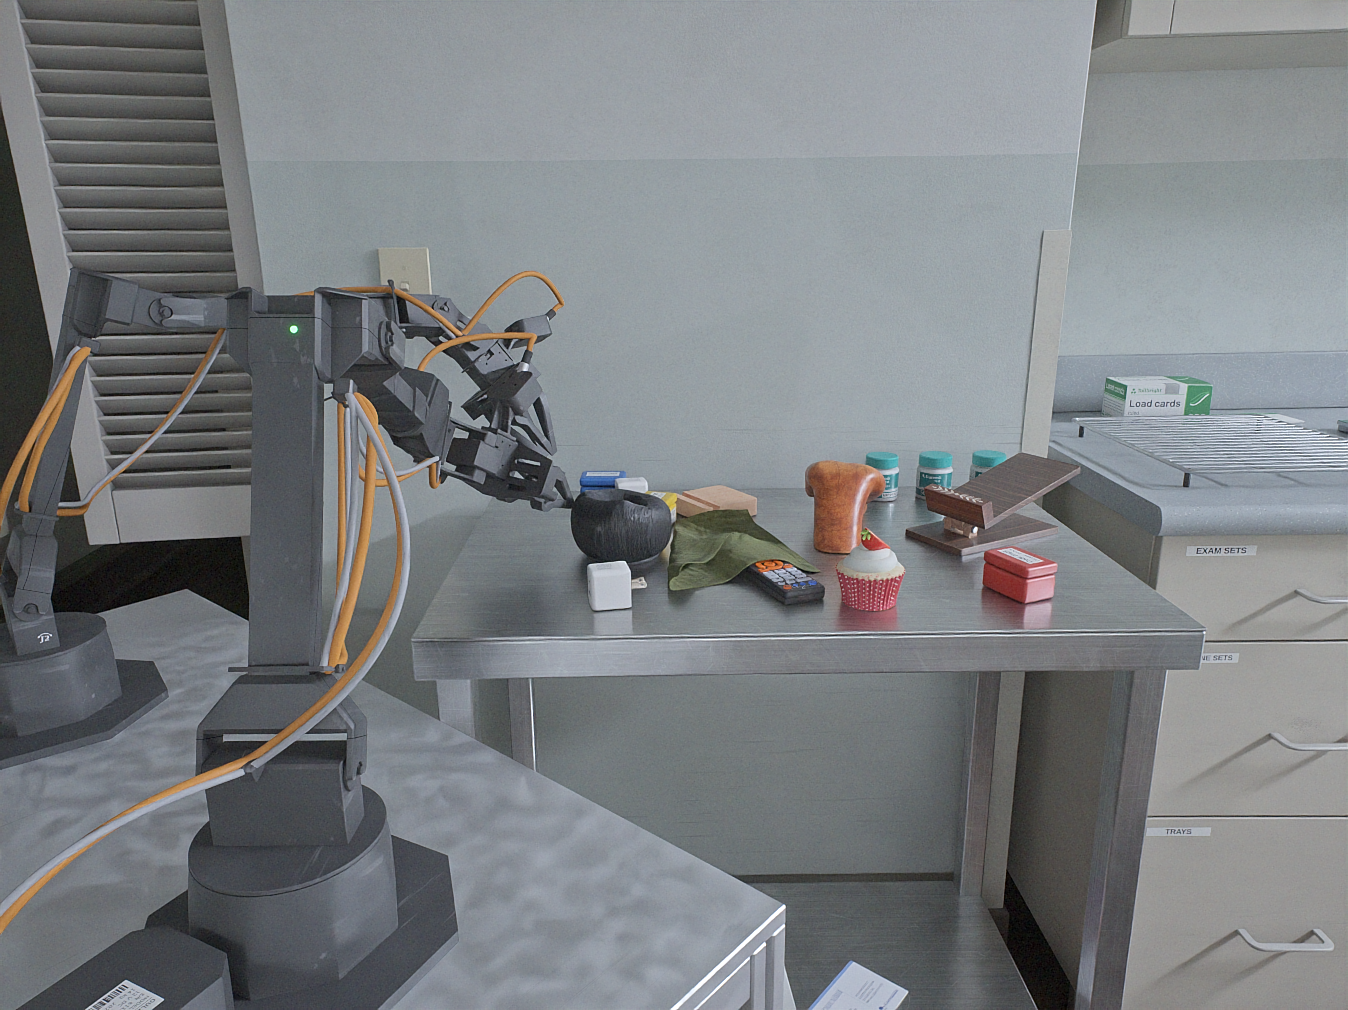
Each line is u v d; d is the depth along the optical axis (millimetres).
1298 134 1634
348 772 624
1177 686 1253
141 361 1436
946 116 1306
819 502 1162
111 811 819
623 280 1359
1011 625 933
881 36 1278
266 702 625
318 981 617
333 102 1290
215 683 1041
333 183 1318
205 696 1013
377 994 609
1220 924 1355
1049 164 1325
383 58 1276
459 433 1417
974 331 1387
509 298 1364
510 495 1061
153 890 721
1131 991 1385
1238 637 1235
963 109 1304
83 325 914
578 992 620
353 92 1287
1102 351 1729
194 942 593
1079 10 1273
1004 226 1347
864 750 1574
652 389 1403
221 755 633
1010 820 1612
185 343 1442
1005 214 1343
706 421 1418
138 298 920
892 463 1330
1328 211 1669
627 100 1294
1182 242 1679
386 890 650
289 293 1358
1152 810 1304
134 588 3440
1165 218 1667
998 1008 1328
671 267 1355
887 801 1601
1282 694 1258
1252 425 1611
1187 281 1697
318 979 617
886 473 1330
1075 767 1451
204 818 806
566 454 1428
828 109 1301
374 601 1489
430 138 1304
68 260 1384
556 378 1397
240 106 1290
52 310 1395
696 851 1623
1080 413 1727
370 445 645
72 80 1330
